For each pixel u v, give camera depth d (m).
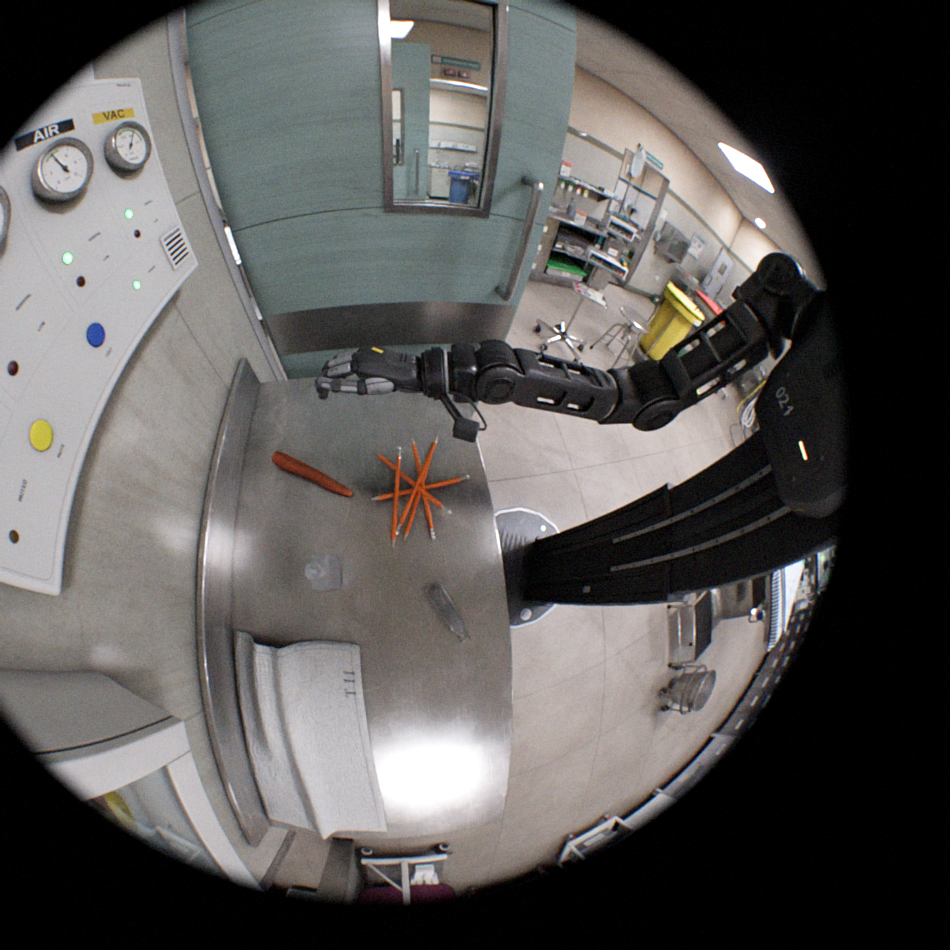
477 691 0.291
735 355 0.112
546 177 0.314
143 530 0.237
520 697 0.765
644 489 1.240
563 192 1.747
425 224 0.452
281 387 0.608
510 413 1.563
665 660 0.607
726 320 0.123
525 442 1.460
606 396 0.259
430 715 0.274
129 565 0.198
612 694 0.624
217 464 0.415
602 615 0.912
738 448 0.175
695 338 0.176
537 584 0.814
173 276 0.230
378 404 0.574
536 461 1.397
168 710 0.145
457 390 0.297
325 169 0.335
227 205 0.359
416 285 0.592
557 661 0.835
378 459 0.511
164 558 0.263
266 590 0.391
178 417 0.335
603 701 0.618
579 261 2.328
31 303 0.059
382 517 0.456
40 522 0.075
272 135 0.251
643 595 0.317
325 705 0.284
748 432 1.348
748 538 0.110
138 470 0.245
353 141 0.288
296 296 0.594
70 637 0.080
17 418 0.063
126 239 0.138
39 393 0.083
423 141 0.942
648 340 1.601
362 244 0.491
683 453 1.334
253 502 0.472
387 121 0.252
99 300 0.130
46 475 0.088
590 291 1.342
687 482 0.304
